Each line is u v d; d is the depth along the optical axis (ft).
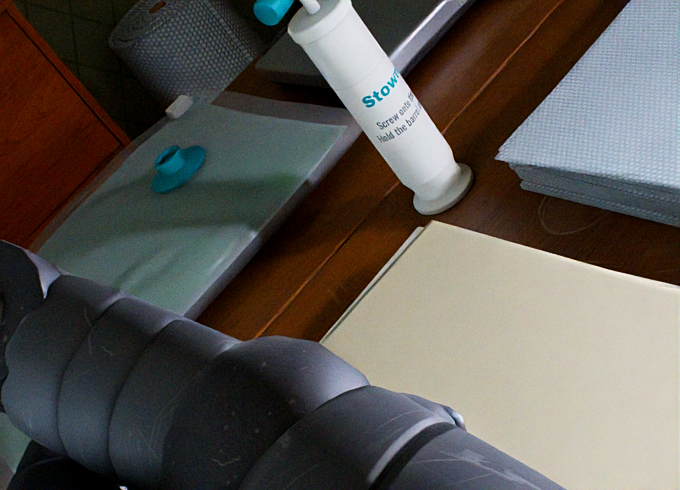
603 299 2.976
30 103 8.548
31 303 0.434
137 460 0.404
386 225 3.947
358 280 3.815
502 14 4.517
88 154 8.823
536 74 4.082
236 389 0.386
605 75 3.536
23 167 8.594
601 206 3.377
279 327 3.880
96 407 0.409
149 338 0.415
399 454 0.356
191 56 9.547
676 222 3.144
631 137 3.256
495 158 3.554
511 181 3.725
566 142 3.409
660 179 3.066
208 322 4.150
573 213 3.443
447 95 4.322
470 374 3.057
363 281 3.796
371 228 3.986
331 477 0.353
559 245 3.378
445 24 4.579
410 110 3.670
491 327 3.139
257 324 3.966
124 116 10.558
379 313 3.457
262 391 0.383
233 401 0.385
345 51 3.528
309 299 3.896
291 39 5.099
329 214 4.202
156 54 9.512
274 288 4.063
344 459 0.357
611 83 3.489
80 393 0.413
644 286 2.927
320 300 3.856
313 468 0.358
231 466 0.378
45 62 8.556
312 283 3.952
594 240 3.309
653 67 3.428
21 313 0.434
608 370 2.799
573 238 3.365
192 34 9.494
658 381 2.691
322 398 0.385
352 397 0.381
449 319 3.259
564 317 3.010
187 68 9.583
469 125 4.094
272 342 0.404
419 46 4.532
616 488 2.548
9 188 8.566
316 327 3.763
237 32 9.704
